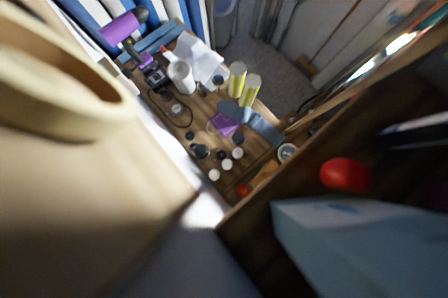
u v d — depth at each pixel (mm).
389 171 234
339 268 91
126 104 117
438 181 216
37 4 250
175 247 124
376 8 907
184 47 677
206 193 370
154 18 700
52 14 291
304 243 132
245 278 199
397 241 92
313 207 176
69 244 54
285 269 211
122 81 356
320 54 1352
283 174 235
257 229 221
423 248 83
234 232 221
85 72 119
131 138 176
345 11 1026
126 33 489
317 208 171
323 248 105
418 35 479
